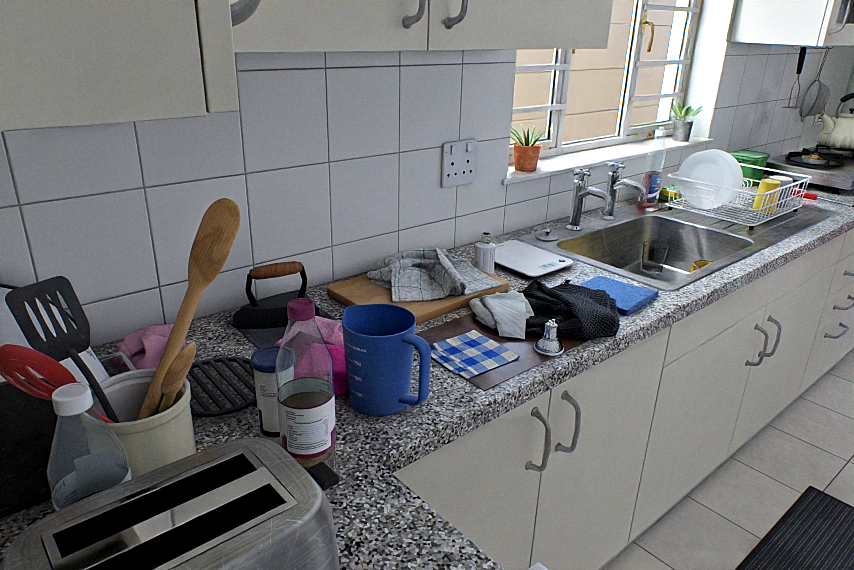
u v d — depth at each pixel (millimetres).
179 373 678
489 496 1193
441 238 1709
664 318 1391
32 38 279
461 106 1606
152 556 522
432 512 813
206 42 330
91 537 541
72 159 1064
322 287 1476
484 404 1045
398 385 991
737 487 2213
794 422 2588
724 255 1960
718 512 2097
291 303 774
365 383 979
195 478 592
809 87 2958
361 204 1495
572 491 1423
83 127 1059
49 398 663
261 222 1335
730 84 2519
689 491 2176
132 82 312
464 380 1113
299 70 1284
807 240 1903
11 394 744
